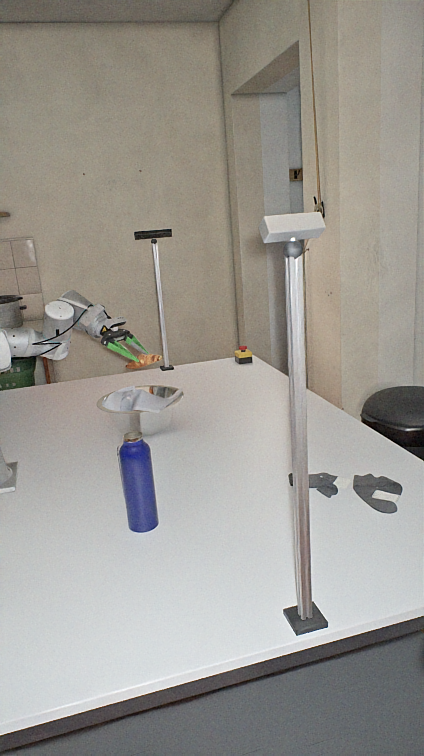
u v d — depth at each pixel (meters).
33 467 1.691
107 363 3.429
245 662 0.908
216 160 3.277
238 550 1.190
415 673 1.439
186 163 3.240
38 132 3.011
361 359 2.218
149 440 1.828
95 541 1.268
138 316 3.401
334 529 1.239
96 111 3.054
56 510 1.422
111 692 0.855
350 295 2.134
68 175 3.102
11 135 2.983
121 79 3.044
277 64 2.504
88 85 3.012
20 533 1.327
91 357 3.396
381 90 1.960
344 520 1.272
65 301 1.985
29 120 2.986
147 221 3.270
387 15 1.899
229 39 2.944
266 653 0.915
